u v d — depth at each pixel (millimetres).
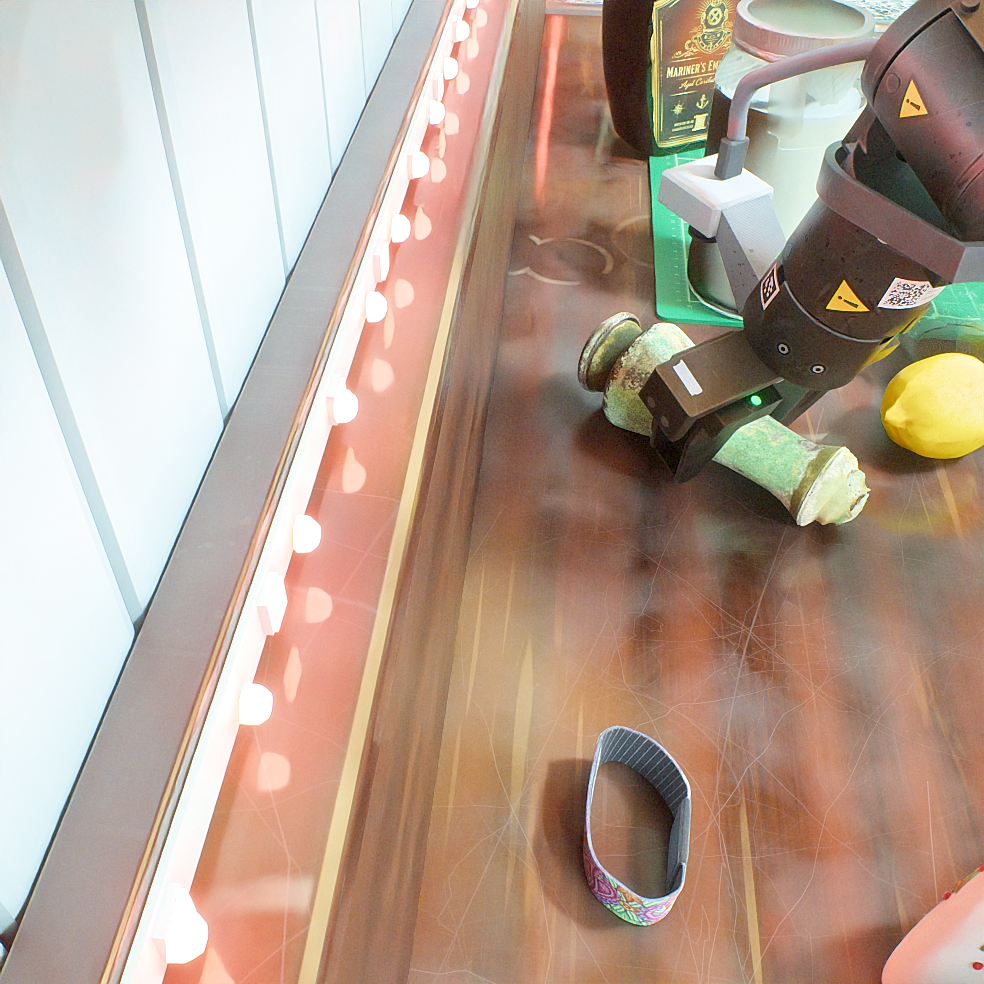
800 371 412
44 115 107
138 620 147
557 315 622
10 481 106
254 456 167
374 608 167
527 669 430
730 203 429
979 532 491
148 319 139
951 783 392
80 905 112
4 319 102
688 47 714
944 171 311
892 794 388
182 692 133
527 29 692
